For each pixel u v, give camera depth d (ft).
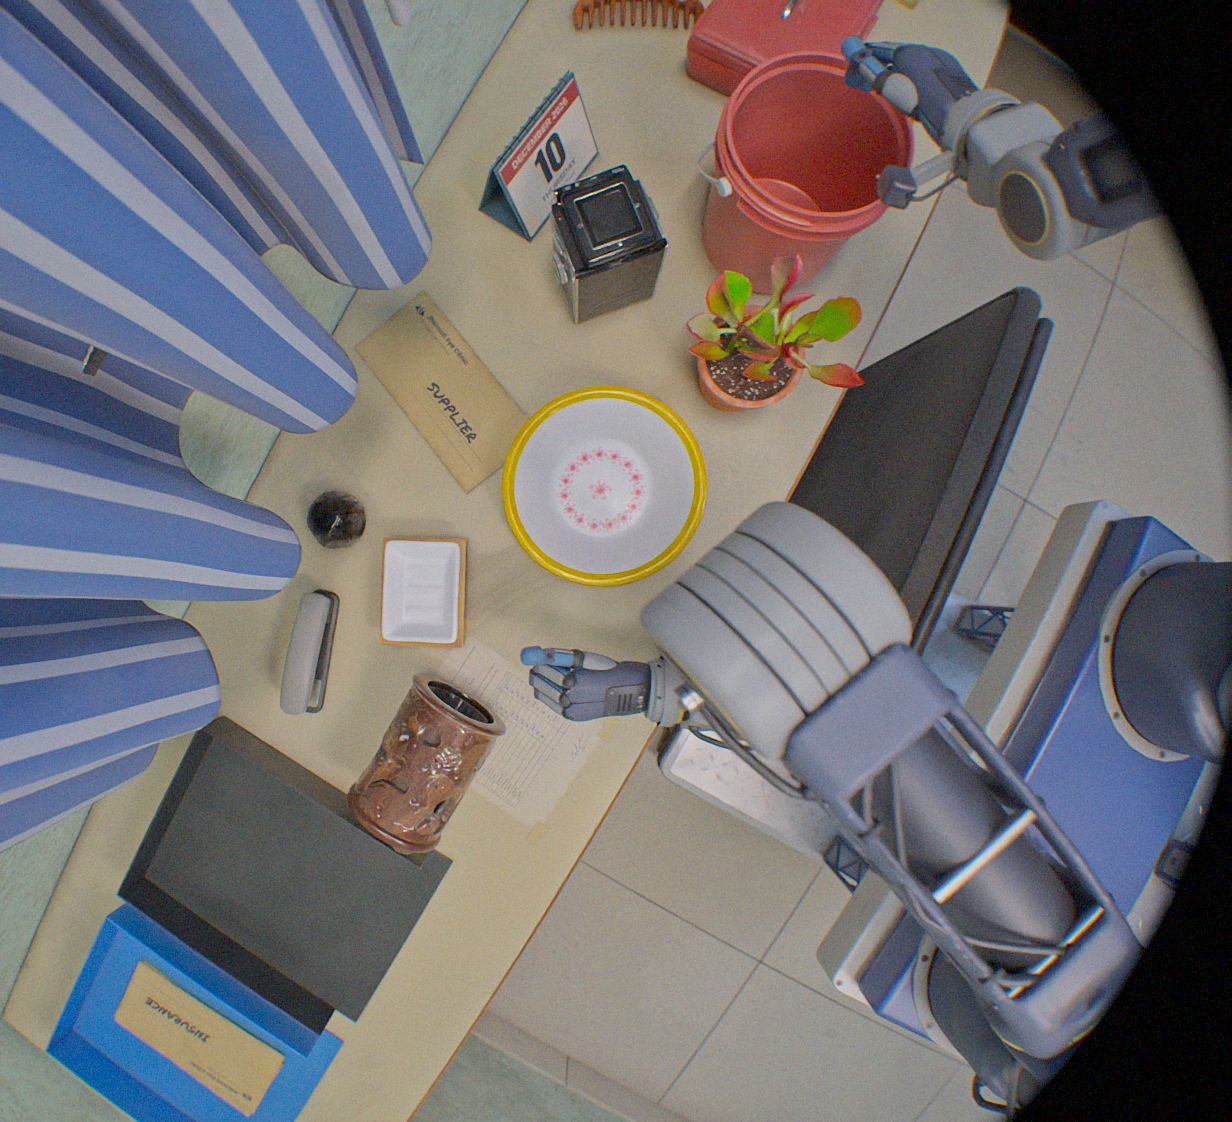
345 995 2.612
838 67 1.829
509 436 2.568
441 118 2.566
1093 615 1.469
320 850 2.640
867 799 0.942
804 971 4.666
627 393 2.360
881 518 2.190
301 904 2.648
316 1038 2.561
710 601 1.000
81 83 0.804
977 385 1.964
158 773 2.769
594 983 4.896
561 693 1.992
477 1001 2.545
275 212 1.622
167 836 2.743
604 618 2.509
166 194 0.981
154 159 0.964
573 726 2.515
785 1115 4.640
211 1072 2.676
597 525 2.502
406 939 2.580
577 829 2.505
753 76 1.842
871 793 0.944
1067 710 1.434
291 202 1.468
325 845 2.638
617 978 4.872
